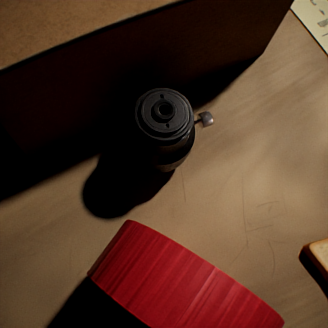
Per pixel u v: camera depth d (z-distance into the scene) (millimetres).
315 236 349
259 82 399
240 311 187
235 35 331
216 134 373
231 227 344
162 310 184
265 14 320
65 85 262
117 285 200
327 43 429
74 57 236
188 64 339
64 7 226
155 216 339
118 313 308
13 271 308
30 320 296
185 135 284
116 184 345
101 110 333
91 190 340
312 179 369
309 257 338
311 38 431
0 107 241
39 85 244
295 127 386
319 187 367
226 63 384
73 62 241
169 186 350
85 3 228
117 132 362
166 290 189
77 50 231
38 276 310
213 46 330
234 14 292
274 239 344
